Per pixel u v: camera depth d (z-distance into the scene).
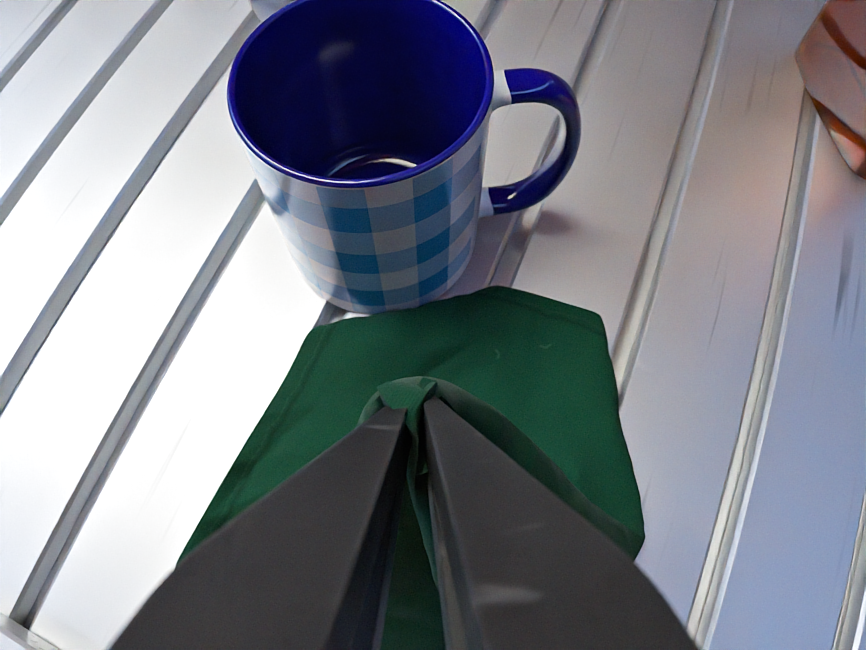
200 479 0.236
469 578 0.064
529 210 0.294
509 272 0.282
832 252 0.272
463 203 0.210
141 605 0.057
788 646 0.211
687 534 0.228
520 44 0.317
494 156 0.291
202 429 0.243
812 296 0.264
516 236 0.289
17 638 0.200
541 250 0.272
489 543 0.070
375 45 0.224
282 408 0.245
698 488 0.234
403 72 0.235
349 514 0.076
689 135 0.311
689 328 0.259
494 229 0.276
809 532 0.227
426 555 0.156
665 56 0.315
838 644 0.221
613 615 0.057
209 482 0.236
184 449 0.240
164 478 0.236
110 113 0.303
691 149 0.298
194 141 0.295
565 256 0.271
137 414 0.258
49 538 0.227
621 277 0.267
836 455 0.238
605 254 0.272
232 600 0.059
